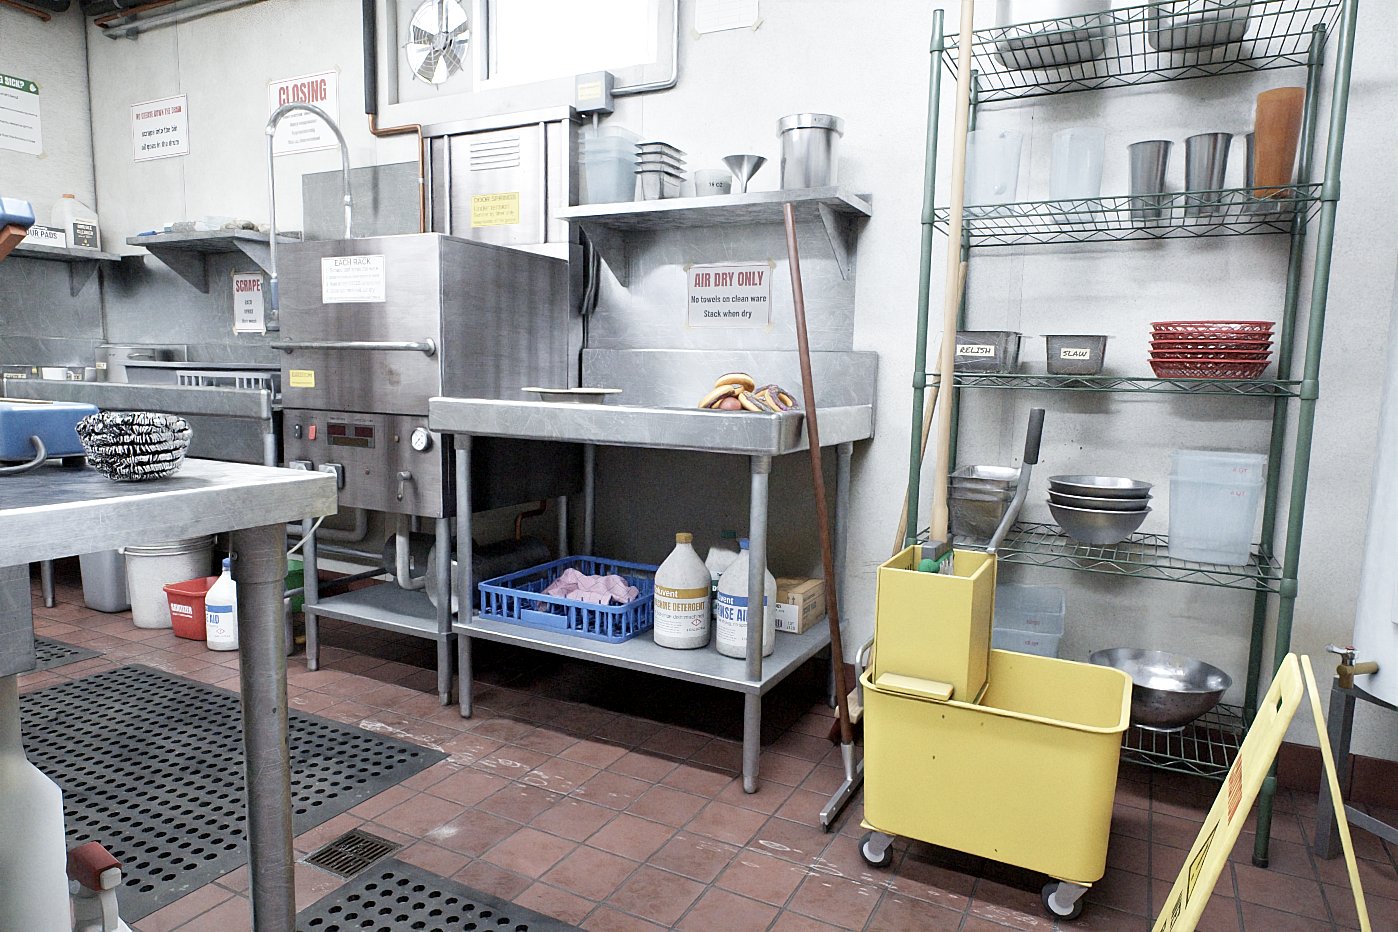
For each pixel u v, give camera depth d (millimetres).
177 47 3865
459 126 3064
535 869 1754
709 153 2741
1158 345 2082
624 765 2225
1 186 3909
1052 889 1627
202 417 3022
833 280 2595
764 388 2435
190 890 1654
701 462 2861
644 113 2832
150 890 1654
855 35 2497
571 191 2903
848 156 2540
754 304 2717
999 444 2424
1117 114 2214
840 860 1813
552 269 2829
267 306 3104
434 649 3101
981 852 1655
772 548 2773
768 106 2637
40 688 2650
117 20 4044
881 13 2458
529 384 2769
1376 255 2002
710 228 2763
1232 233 2126
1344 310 2039
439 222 3169
